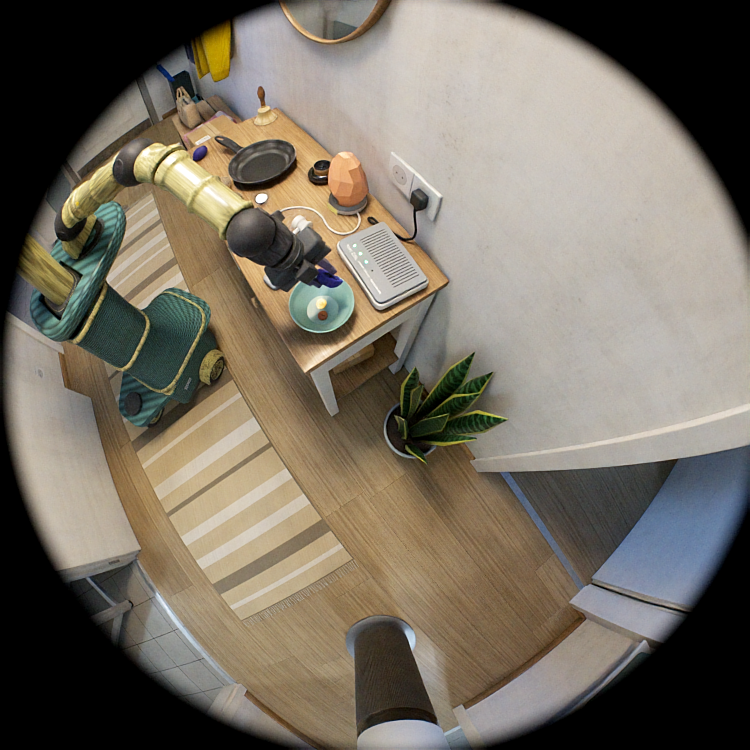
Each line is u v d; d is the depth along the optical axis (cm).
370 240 78.3
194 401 145.9
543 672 108.5
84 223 57.1
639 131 23.2
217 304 159.0
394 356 136.2
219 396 147.8
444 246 76.6
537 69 27.9
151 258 162.3
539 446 90.6
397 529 140.9
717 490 102.5
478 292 76.4
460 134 49.0
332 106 72.8
